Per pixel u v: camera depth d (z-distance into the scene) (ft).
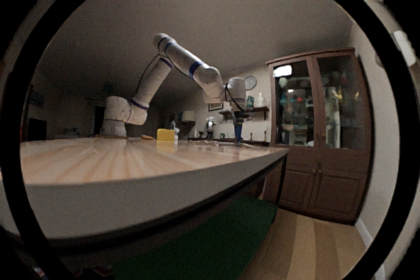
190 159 0.334
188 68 1.490
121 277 0.602
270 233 2.344
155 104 14.603
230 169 0.326
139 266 0.859
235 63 5.706
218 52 4.910
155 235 0.189
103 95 9.755
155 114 16.359
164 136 2.263
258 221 2.086
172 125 7.446
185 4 2.245
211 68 1.319
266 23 2.730
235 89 1.716
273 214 2.294
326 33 2.008
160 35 1.615
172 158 0.324
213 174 0.268
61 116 6.670
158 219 0.194
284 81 3.862
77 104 8.034
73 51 2.645
